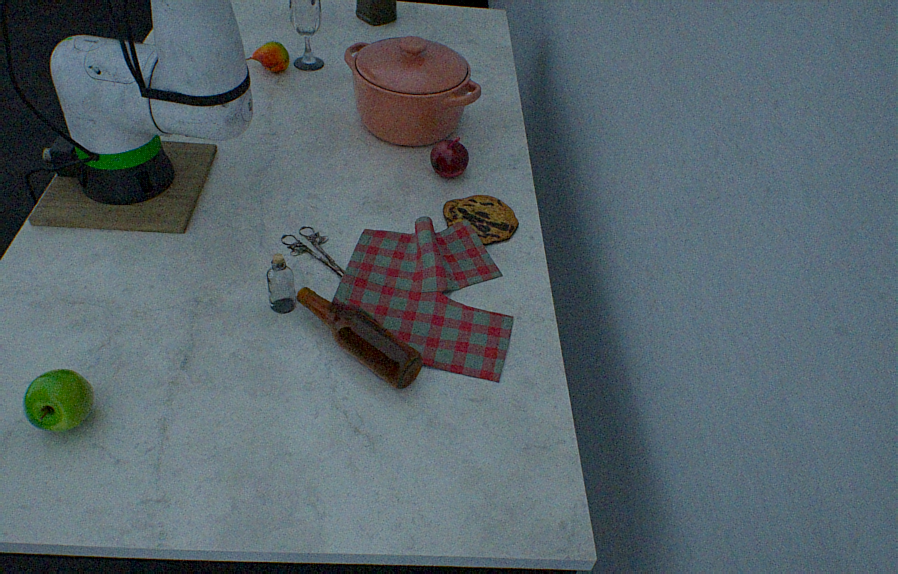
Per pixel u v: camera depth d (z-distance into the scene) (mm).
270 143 1377
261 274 1116
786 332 647
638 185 1075
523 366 1026
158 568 1515
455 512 853
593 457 1243
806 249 621
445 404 965
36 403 838
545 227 1753
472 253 1192
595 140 1333
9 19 3229
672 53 964
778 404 655
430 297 1101
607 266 1212
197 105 1031
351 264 1144
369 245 1185
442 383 991
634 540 1020
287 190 1276
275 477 867
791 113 656
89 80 1040
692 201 872
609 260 1202
